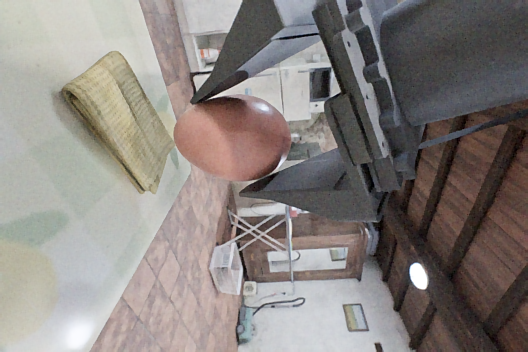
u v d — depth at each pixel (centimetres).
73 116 13.9
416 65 9.0
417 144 11.5
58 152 12.8
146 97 20.1
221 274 274.6
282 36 9.9
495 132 172.4
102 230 15.4
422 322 280.9
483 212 185.7
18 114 11.0
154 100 23.1
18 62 11.2
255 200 392.9
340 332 344.6
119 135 16.5
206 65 254.7
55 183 12.5
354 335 339.4
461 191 211.1
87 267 14.1
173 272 174.9
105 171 16.1
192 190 222.6
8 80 10.8
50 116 12.5
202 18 210.1
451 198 224.8
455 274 227.3
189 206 213.9
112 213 16.4
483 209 184.1
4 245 10.1
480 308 199.8
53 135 12.6
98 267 14.9
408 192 299.2
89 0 15.8
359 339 334.6
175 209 186.3
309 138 782.4
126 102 17.6
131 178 18.4
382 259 413.3
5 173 10.4
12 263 10.4
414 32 8.9
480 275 196.7
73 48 14.3
